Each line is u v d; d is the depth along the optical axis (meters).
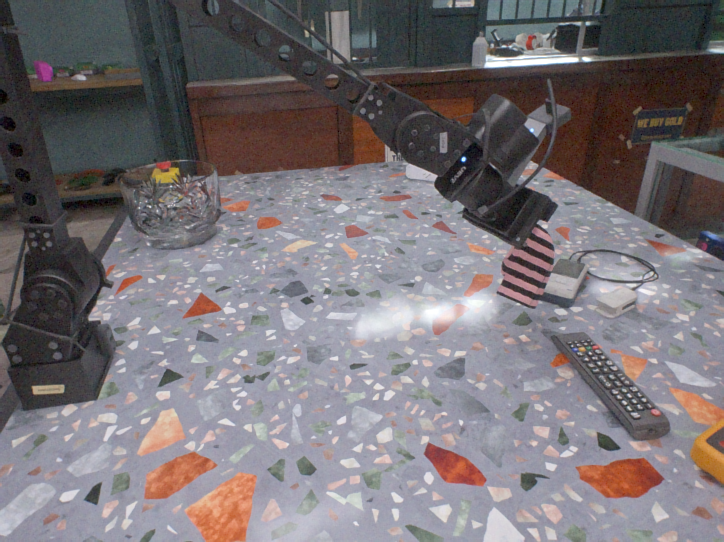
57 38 3.359
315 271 0.950
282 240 1.083
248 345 0.746
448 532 0.471
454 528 0.474
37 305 0.576
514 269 0.698
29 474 0.548
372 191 1.351
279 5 0.461
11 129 0.535
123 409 0.633
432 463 0.542
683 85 2.363
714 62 2.309
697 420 0.585
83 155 3.722
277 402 0.635
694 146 1.135
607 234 1.054
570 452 0.549
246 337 0.764
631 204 2.614
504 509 0.490
